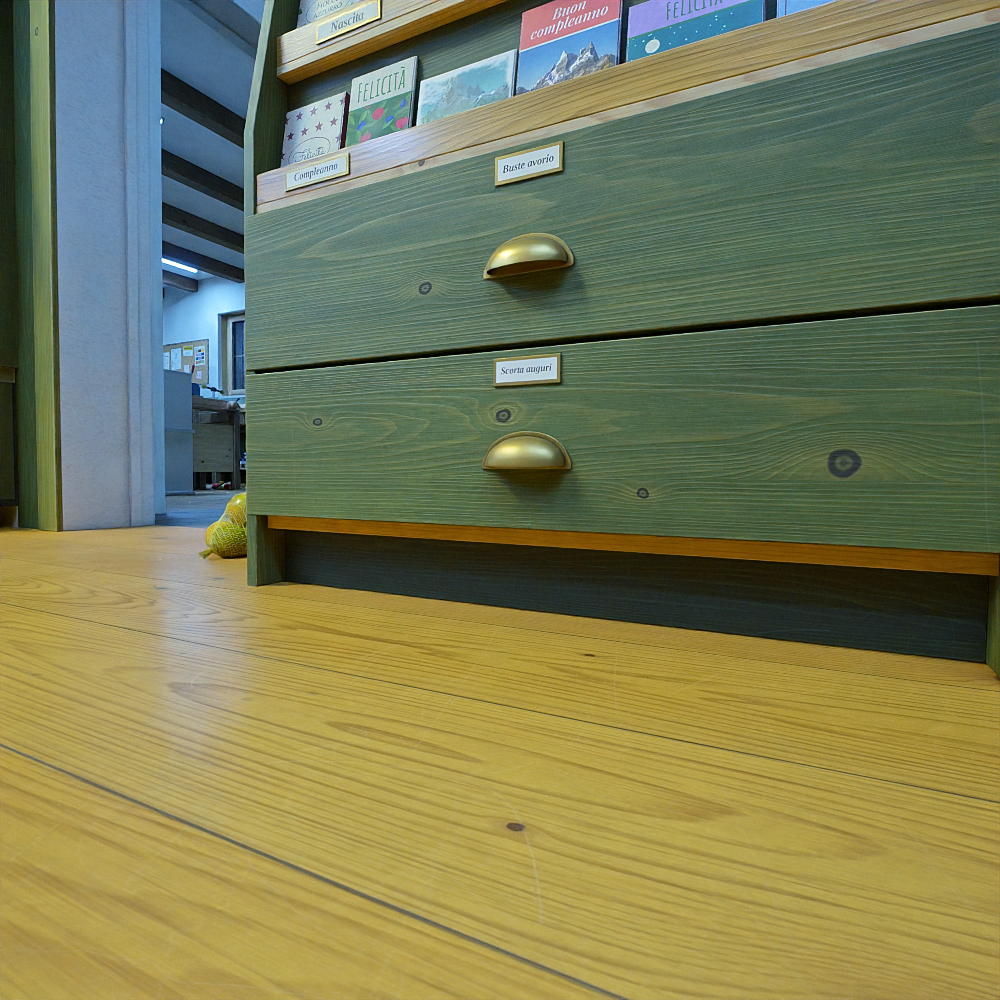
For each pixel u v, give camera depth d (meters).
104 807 0.290
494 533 0.705
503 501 0.674
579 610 0.693
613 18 0.651
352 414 0.766
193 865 0.248
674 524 0.590
